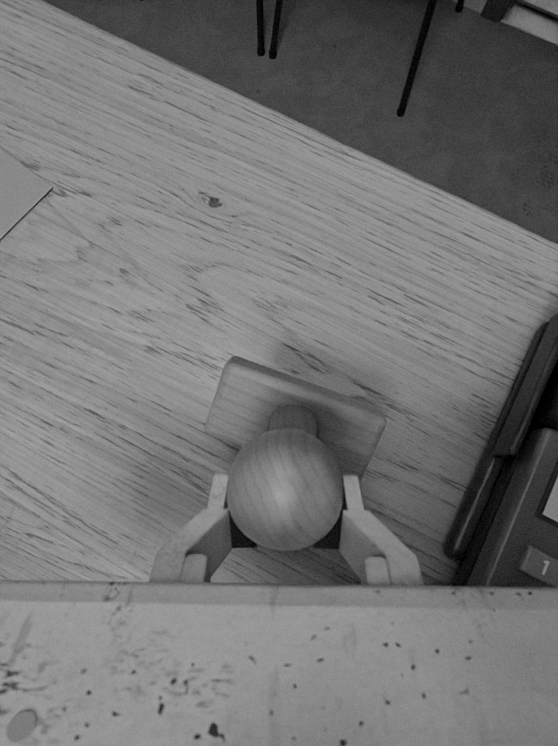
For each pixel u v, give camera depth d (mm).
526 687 88
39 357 242
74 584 108
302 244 258
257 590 106
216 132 273
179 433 235
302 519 113
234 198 264
